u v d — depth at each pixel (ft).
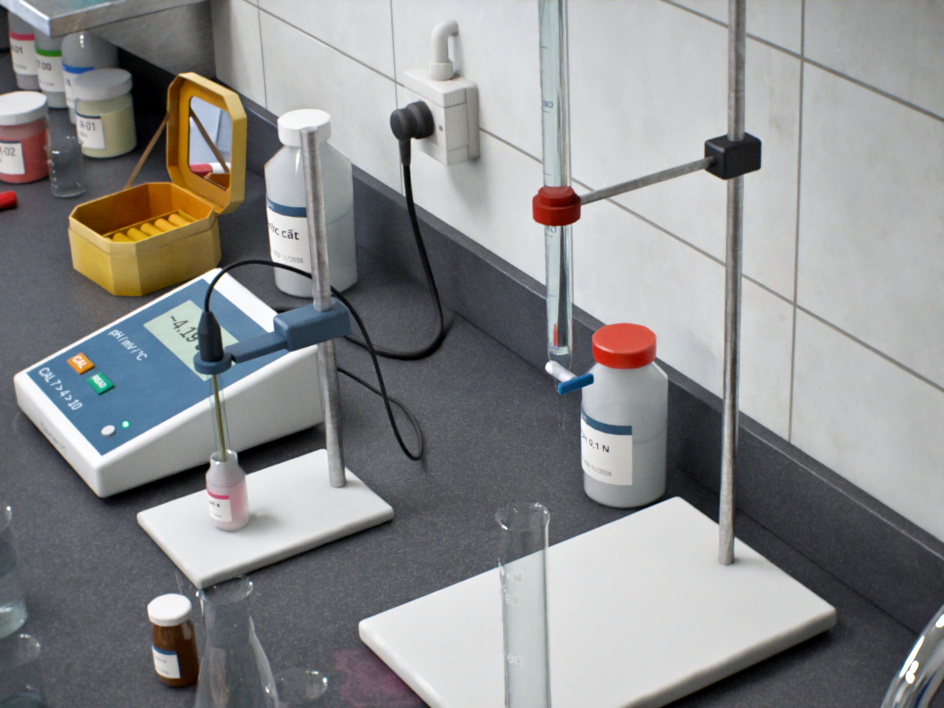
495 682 4.703
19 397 5.990
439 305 6.407
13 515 5.551
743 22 4.393
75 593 5.209
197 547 5.309
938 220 4.477
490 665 4.761
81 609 5.145
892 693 3.126
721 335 5.359
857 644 4.880
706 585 5.008
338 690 4.816
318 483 5.566
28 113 7.471
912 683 3.102
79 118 7.726
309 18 6.923
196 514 5.450
